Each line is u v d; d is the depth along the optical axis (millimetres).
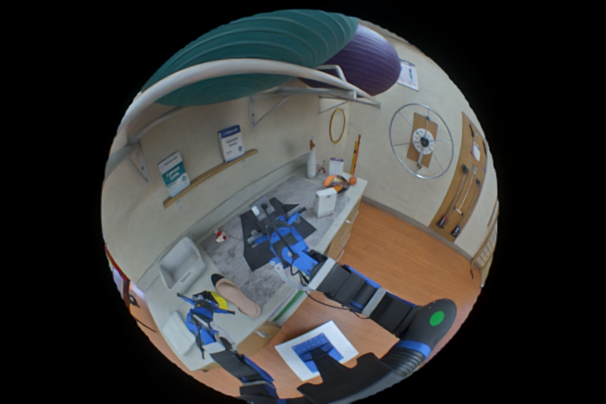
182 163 409
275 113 727
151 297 286
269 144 811
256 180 854
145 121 174
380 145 1532
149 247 366
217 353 131
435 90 496
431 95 612
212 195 637
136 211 279
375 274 1293
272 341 837
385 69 272
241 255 563
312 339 559
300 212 386
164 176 355
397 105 1064
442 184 1155
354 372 80
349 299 254
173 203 460
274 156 891
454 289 762
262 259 552
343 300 251
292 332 916
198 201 578
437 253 1315
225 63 72
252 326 351
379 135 1463
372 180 1885
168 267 426
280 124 802
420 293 990
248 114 596
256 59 95
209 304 259
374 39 129
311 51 115
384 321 169
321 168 1016
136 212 280
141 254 314
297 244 252
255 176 834
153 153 291
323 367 203
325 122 1197
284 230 311
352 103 1408
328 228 671
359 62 274
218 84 127
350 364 594
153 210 370
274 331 700
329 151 1504
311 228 671
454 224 1163
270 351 753
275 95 466
